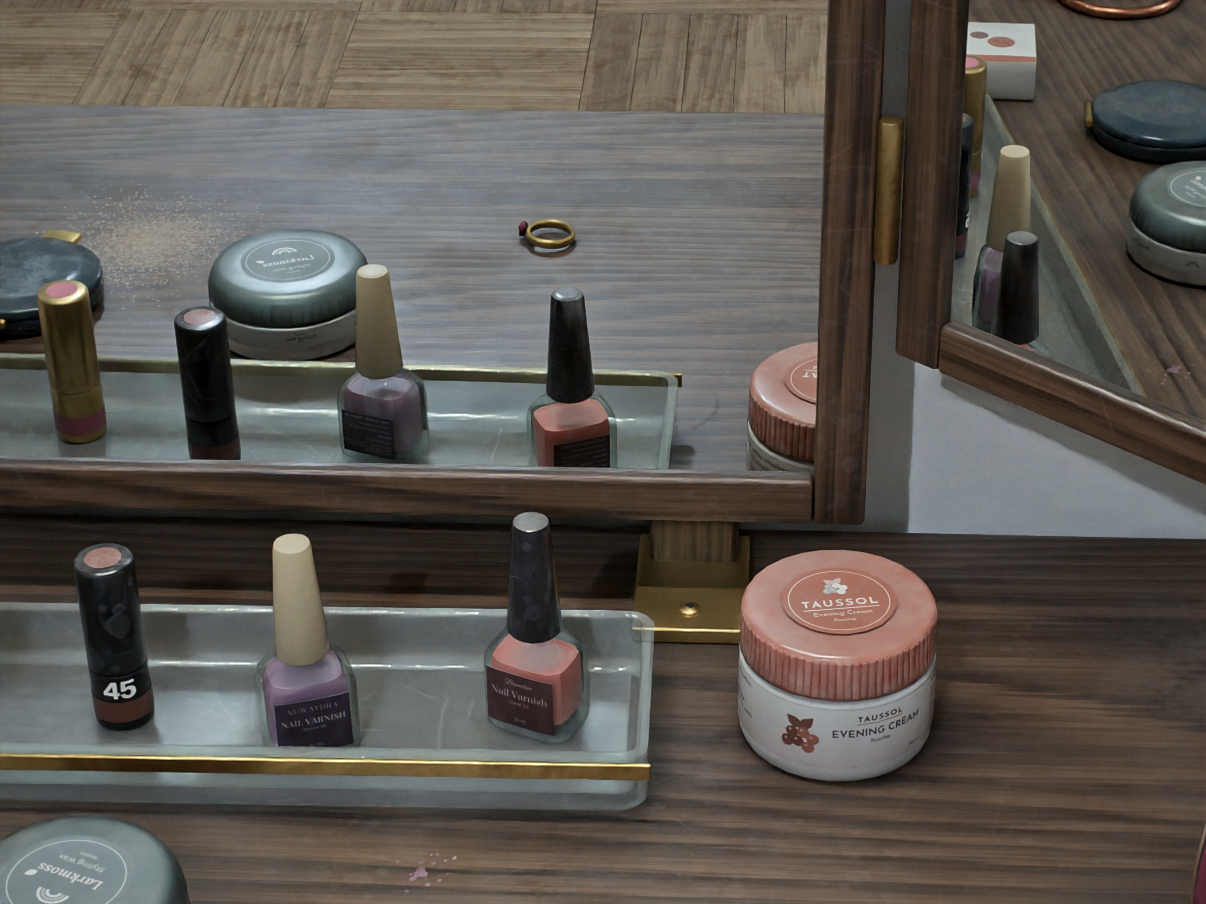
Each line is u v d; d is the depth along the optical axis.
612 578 0.949
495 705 0.864
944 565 0.952
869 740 0.839
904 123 0.905
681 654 0.910
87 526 0.984
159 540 0.975
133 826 0.790
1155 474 0.973
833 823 0.832
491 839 0.829
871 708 0.832
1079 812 0.835
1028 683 0.892
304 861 0.821
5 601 0.944
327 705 0.846
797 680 0.830
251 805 0.845
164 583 0.952
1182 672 0.896
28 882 0.768
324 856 0.823
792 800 0.842
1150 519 0.984
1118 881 0.807
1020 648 0.909
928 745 0.865
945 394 0.961
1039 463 0.974
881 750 0.843
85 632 0.855
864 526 0.994
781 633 0.834
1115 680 0.893
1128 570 0.948
